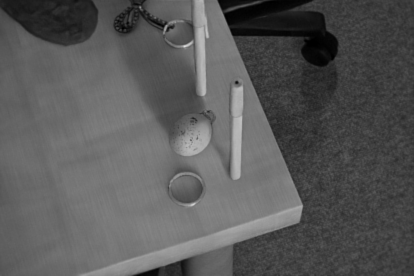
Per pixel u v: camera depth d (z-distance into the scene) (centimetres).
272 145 89.4
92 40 94.3
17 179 88.2
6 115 91.0
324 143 172.6
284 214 87.2
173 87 92.1
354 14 183.9
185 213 86.7
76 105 91.4
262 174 88.2
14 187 87.9
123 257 85.0
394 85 177.4
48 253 85.2
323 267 163.0
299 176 170.0
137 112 91.0
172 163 88.8
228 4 131.6
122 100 91.5
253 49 180.8
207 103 91.3
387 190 168.7
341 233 165.5
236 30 170.8
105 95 91.8
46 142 89.8
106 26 95.0
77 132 90.2
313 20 172.0
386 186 169.0
